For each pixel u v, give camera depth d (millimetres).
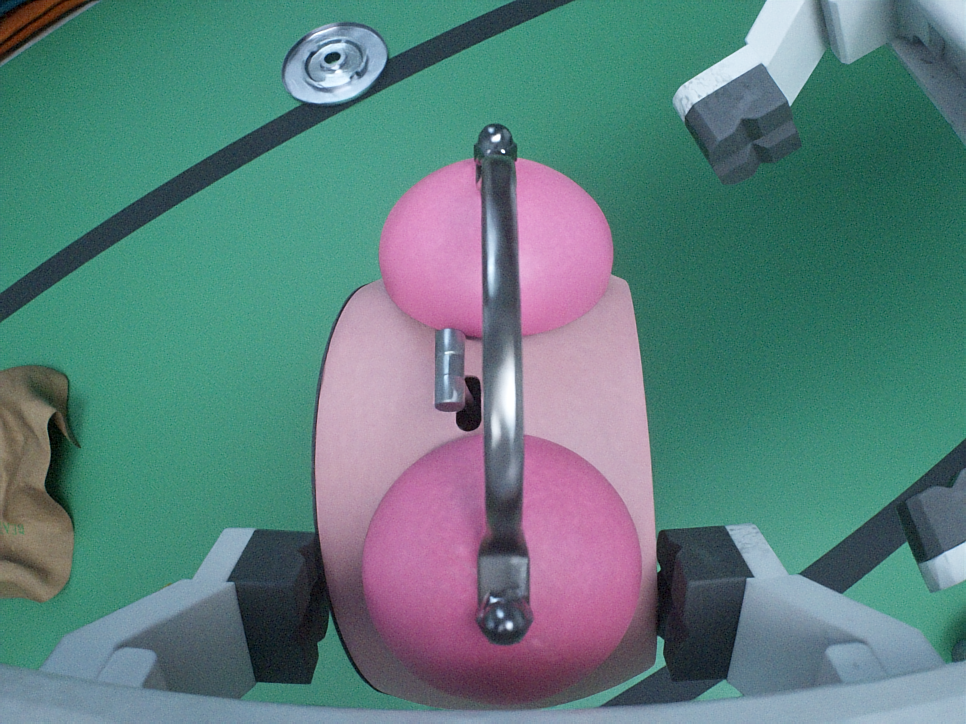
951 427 429
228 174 534
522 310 94
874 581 402
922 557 90
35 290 516
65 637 73
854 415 438
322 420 106
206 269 507
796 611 82
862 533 412
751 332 461
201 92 566
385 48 558
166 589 86
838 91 522
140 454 464
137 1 620
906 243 474
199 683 84
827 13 115
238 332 488
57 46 612
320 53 561
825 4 113
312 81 547
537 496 79
